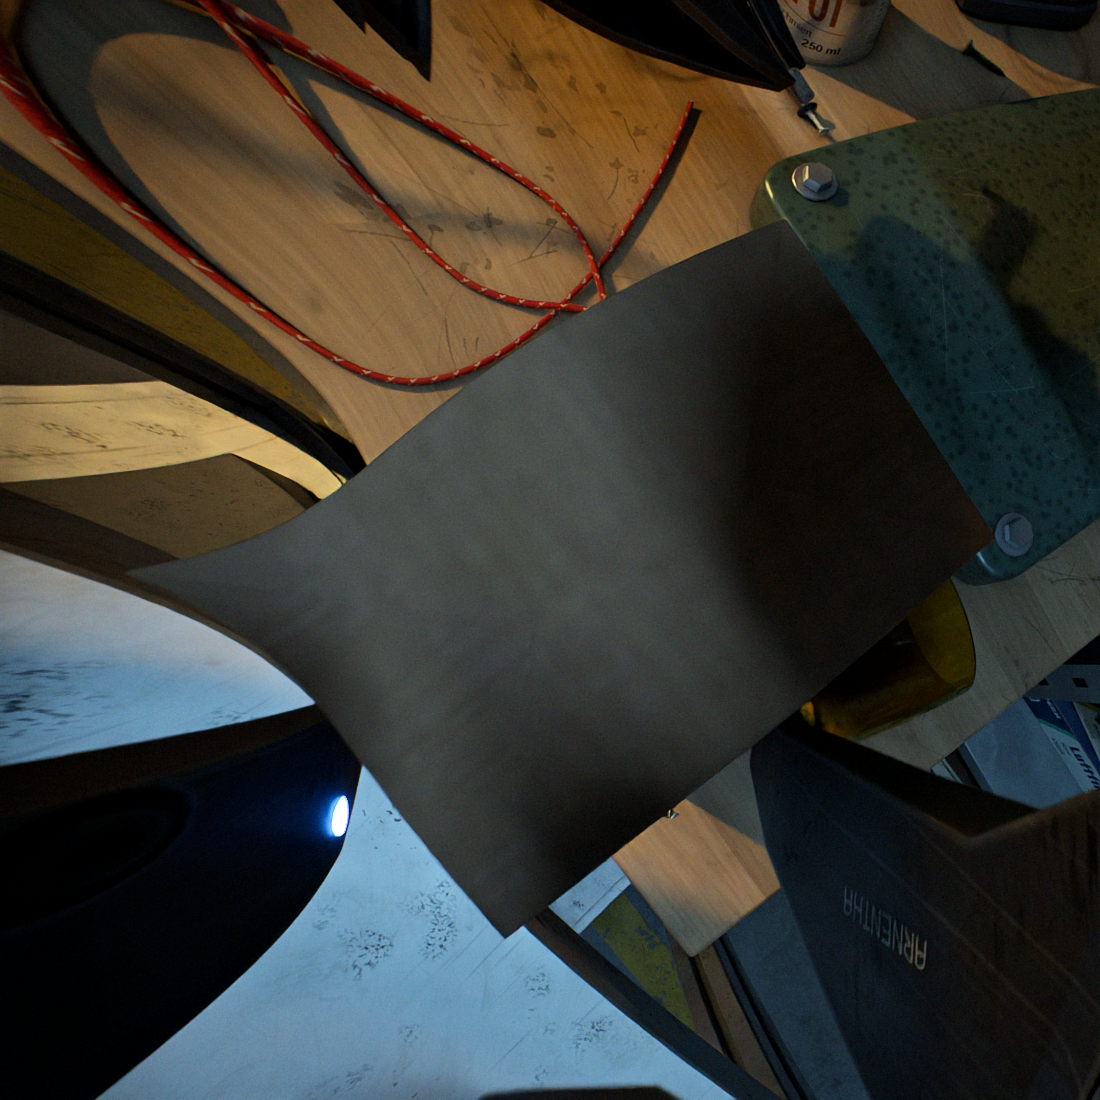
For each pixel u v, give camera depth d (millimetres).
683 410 84
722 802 332
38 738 216
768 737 107
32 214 905
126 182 254
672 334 84
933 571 97
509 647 76
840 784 87
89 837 53
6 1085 58
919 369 339
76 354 897
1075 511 375
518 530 77
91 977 58
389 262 273
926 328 341
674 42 211
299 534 66
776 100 346
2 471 772
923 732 375
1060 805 58
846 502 93
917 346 339
